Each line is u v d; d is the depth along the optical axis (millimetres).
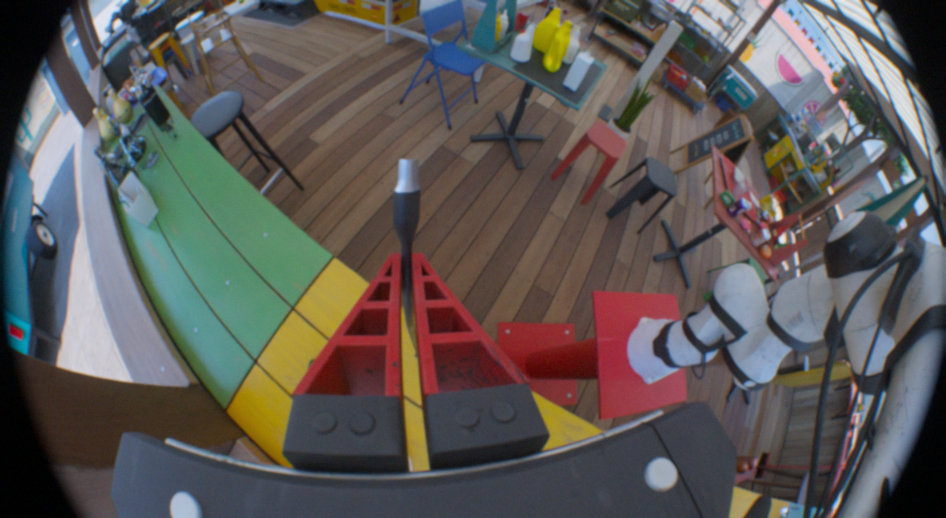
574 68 1133
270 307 455
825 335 189
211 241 467
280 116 1752
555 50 1182
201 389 345
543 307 1580
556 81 1238
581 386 1445
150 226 430
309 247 514
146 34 1463
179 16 1748
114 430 91
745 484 1274
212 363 384
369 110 1902
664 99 2994
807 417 1339
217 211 494
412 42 2373
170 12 1652
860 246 101
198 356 378
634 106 1849
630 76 3001
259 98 1792
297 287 481
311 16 2433
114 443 79
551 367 1136
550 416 481
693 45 3188
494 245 1668
